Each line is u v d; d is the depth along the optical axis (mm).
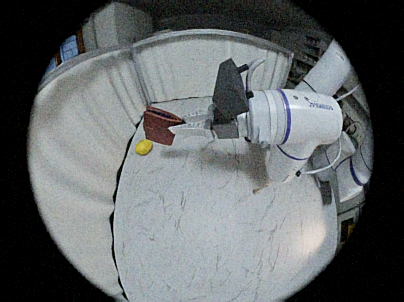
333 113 57
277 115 108
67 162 134
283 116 104
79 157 196
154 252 224
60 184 86
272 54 463
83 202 164
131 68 482
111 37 325
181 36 407
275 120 112
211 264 201
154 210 329
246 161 442
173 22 1366
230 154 469
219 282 141
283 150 161
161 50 475
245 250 222
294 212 267
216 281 146
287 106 98
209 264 201
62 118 109
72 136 167
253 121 127
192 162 454
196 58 551
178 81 692
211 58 563
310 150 114
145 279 126
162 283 128
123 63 374
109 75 305
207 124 174
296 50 792
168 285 125
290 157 151
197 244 254
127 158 478
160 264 192
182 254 228
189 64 593
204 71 641
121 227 266
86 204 176
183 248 244
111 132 398
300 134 102
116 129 445
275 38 1055
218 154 472
